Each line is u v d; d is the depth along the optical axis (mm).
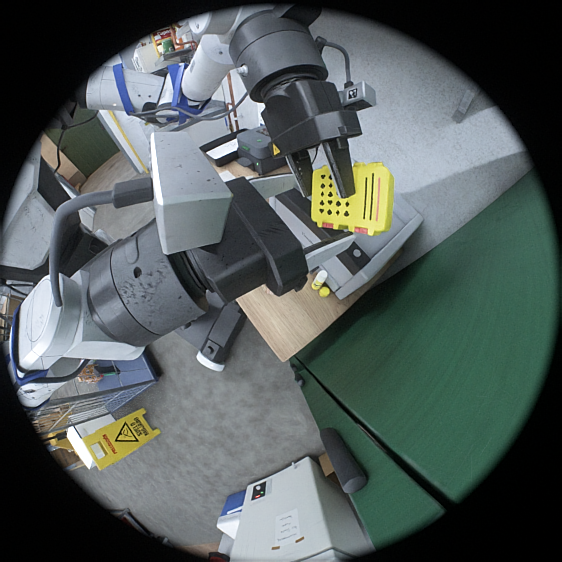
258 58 62
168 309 94
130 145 1350
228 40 56
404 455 58
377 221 150
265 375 1104
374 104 103
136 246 81
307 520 320
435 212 359
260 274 122
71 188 1118
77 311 67
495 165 128
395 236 358
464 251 207
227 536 464
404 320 249
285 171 678
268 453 901
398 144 317
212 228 58
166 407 990
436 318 165
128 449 571
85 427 543
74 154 1505
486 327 77
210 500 685
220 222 58
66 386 891
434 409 71
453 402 62
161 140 56
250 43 51
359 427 119
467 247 203
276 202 446
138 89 114
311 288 512
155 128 739
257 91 99
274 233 111
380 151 383
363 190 149
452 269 213
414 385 111
